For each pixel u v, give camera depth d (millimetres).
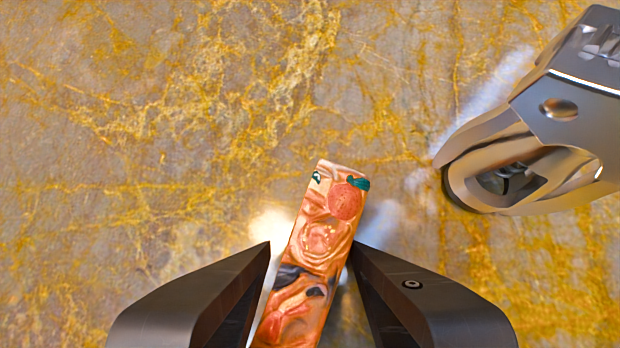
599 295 158
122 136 202
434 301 73
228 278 90
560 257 165
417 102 196
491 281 163
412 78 201
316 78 205
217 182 189
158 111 206
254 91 205
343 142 191
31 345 169
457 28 209
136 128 203
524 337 155
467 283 164
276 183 186
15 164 201
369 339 159
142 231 183
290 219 180
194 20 225
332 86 203
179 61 216
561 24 205
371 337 160
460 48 205
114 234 184
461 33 208
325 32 215
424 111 194
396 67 204
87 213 189
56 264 181
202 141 197
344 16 218
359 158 188
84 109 210
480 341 63
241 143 195
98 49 224
